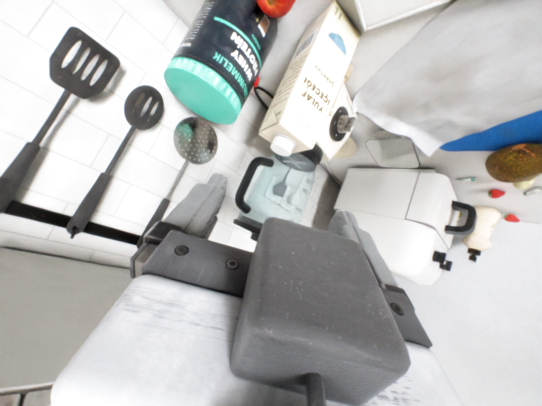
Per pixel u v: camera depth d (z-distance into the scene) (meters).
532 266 0.625
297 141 0.310
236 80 0.339
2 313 0.229
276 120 0.290
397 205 0.608
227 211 0.629
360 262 0.057
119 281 0.404
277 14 0.318
